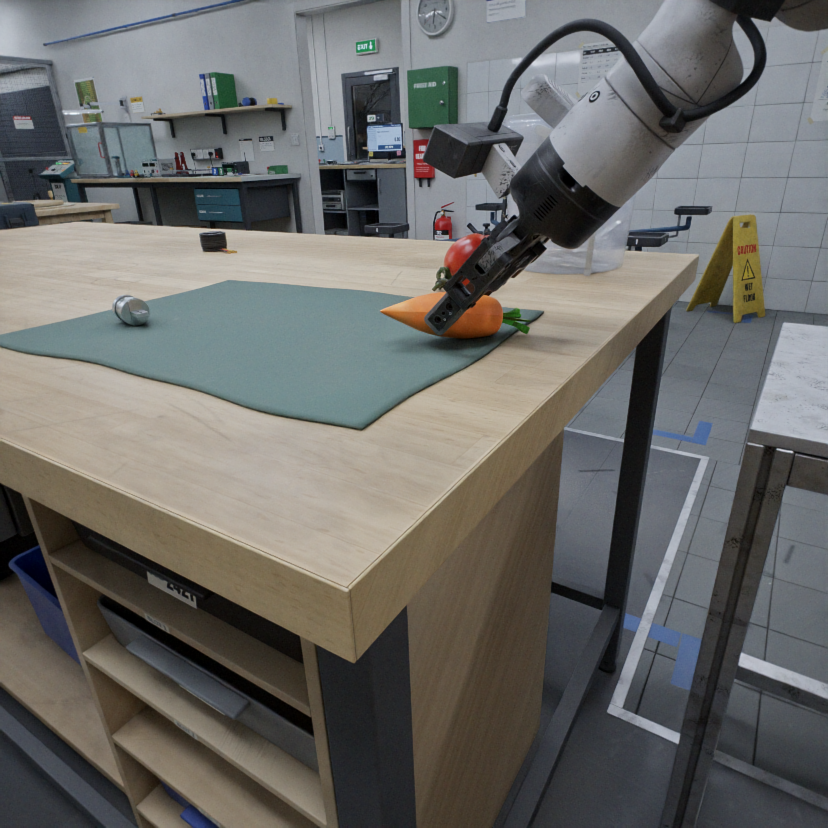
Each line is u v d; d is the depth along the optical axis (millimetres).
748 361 2978
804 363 714
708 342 3281
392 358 496
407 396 417
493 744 720
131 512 314
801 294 3758
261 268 933
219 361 503
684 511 1777
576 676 1018
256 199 5266
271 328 596
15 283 880
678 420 2367
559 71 4044
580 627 1362
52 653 1078
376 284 790
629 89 371
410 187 4958
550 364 476
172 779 586
